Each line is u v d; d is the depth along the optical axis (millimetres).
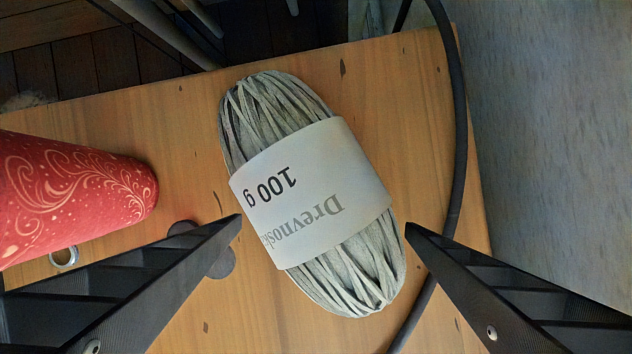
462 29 252
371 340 180
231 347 190
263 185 113
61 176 120
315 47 743
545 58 162
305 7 743
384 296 120
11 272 206
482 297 72
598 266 149
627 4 115
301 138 111
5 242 100
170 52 784
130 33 795
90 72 811
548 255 186
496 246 251
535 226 194
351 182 115
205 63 576
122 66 800
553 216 176
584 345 56
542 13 159
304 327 184
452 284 88
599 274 149
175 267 75
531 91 178
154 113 192
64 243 131
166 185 192
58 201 117
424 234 117
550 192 175
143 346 62
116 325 53
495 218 245
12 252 105
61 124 200
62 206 119
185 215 191
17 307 57
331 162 113
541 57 165
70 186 123
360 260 115
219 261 186
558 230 173
